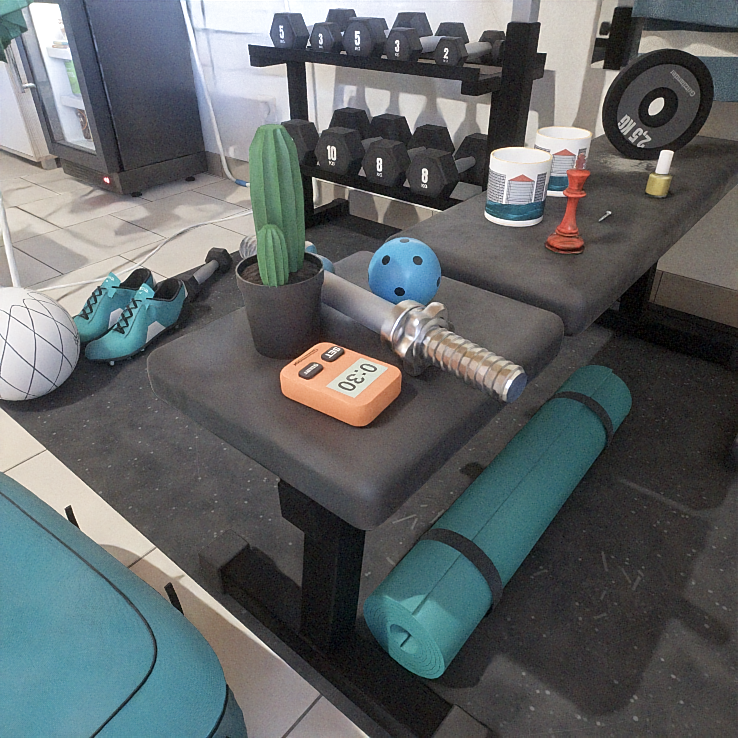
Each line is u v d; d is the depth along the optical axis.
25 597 0.535
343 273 0.652
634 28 1.285
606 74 1.365
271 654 0.760
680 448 1.066
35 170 2.537
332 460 0.412
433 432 0.440
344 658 0.691
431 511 0.948
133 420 1.141
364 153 1.560
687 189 0.881
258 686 0.727
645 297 1.301
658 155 0.998
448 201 1.377
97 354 1.253
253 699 0.714
